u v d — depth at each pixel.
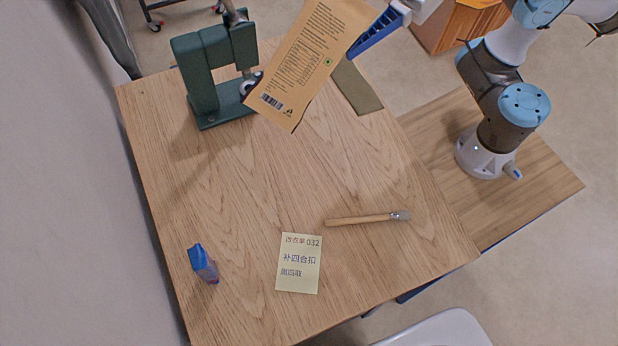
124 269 0.527
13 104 0.385
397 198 0.762
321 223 0.737
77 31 0.818
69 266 0.370
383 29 0.471
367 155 0.799
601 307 1.521
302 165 0.786
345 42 0.466
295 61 0.474
